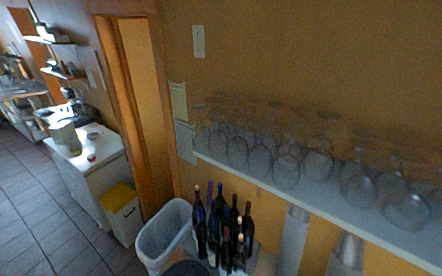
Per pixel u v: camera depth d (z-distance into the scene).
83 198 2.279
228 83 0.811
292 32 0.598
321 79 0.596
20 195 2.847
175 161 1.292
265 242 1.042
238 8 0.673
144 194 1.993
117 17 1.292
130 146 1.708
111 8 1.098
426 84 0.486
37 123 4.307
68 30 2.426
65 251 2.113
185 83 0.976
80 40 2.341
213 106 0.913
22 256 2.120
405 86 0.504
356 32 0.516
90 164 1.896
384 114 0.543
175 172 1.347
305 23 0.571
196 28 0.805
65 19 2.358
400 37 0.480
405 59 0.488
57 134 2.167
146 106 1.743
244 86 0.769
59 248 2.147
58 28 2.571
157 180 2.097
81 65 2.603
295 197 0.505
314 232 0.821
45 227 2.378
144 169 1.915
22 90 3.899
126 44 1.459
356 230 0.436
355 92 0.560
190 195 1.368
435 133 0.509
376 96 0.538
